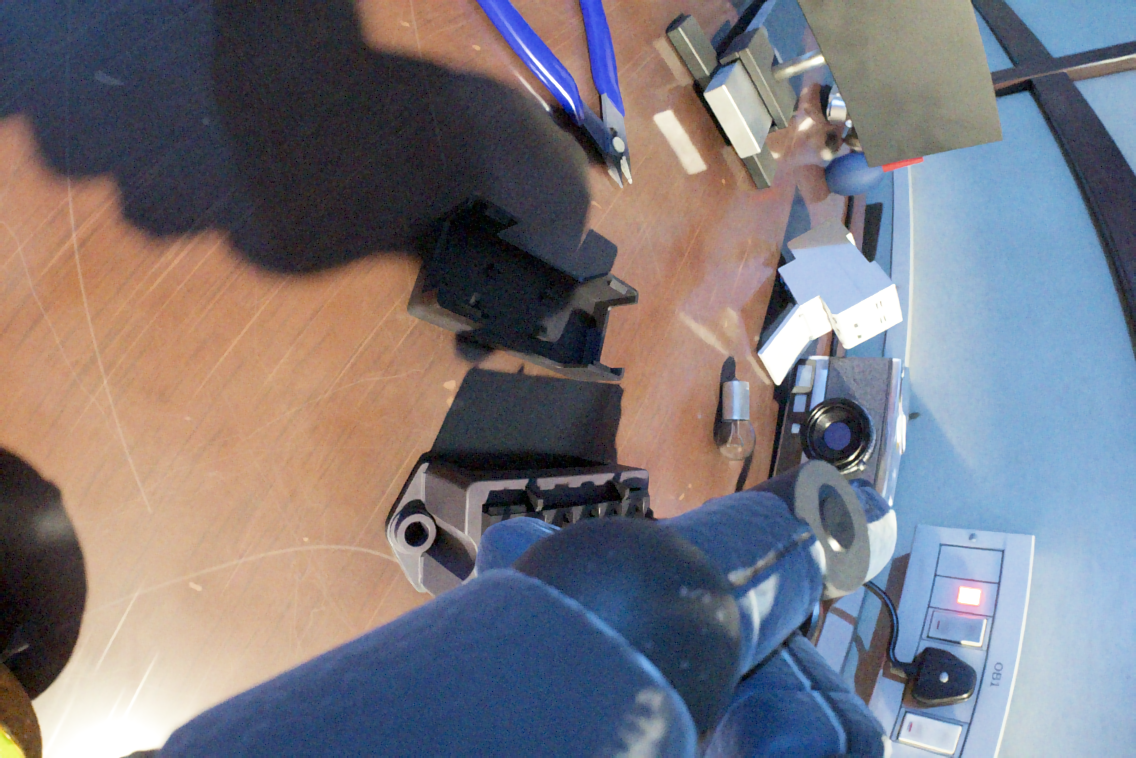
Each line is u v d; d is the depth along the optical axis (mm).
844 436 272
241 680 95
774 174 309
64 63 68
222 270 104
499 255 164
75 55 70
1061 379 289
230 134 104
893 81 229
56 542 68
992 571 219
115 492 81
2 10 53
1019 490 270
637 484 164
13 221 64
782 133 361
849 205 486
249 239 109
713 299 261
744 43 254
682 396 236
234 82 103
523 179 175
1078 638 177
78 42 70
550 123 185
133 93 83
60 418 73
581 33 201
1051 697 168
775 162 313
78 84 72
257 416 110
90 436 78
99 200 80
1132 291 253
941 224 491
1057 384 290
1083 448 246
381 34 134
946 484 320
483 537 79
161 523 89
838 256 292
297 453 116
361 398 131
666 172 238
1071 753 137
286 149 116
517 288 169
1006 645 184
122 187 84
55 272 73
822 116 459
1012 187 438
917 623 233
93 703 65
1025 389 311
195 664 87
